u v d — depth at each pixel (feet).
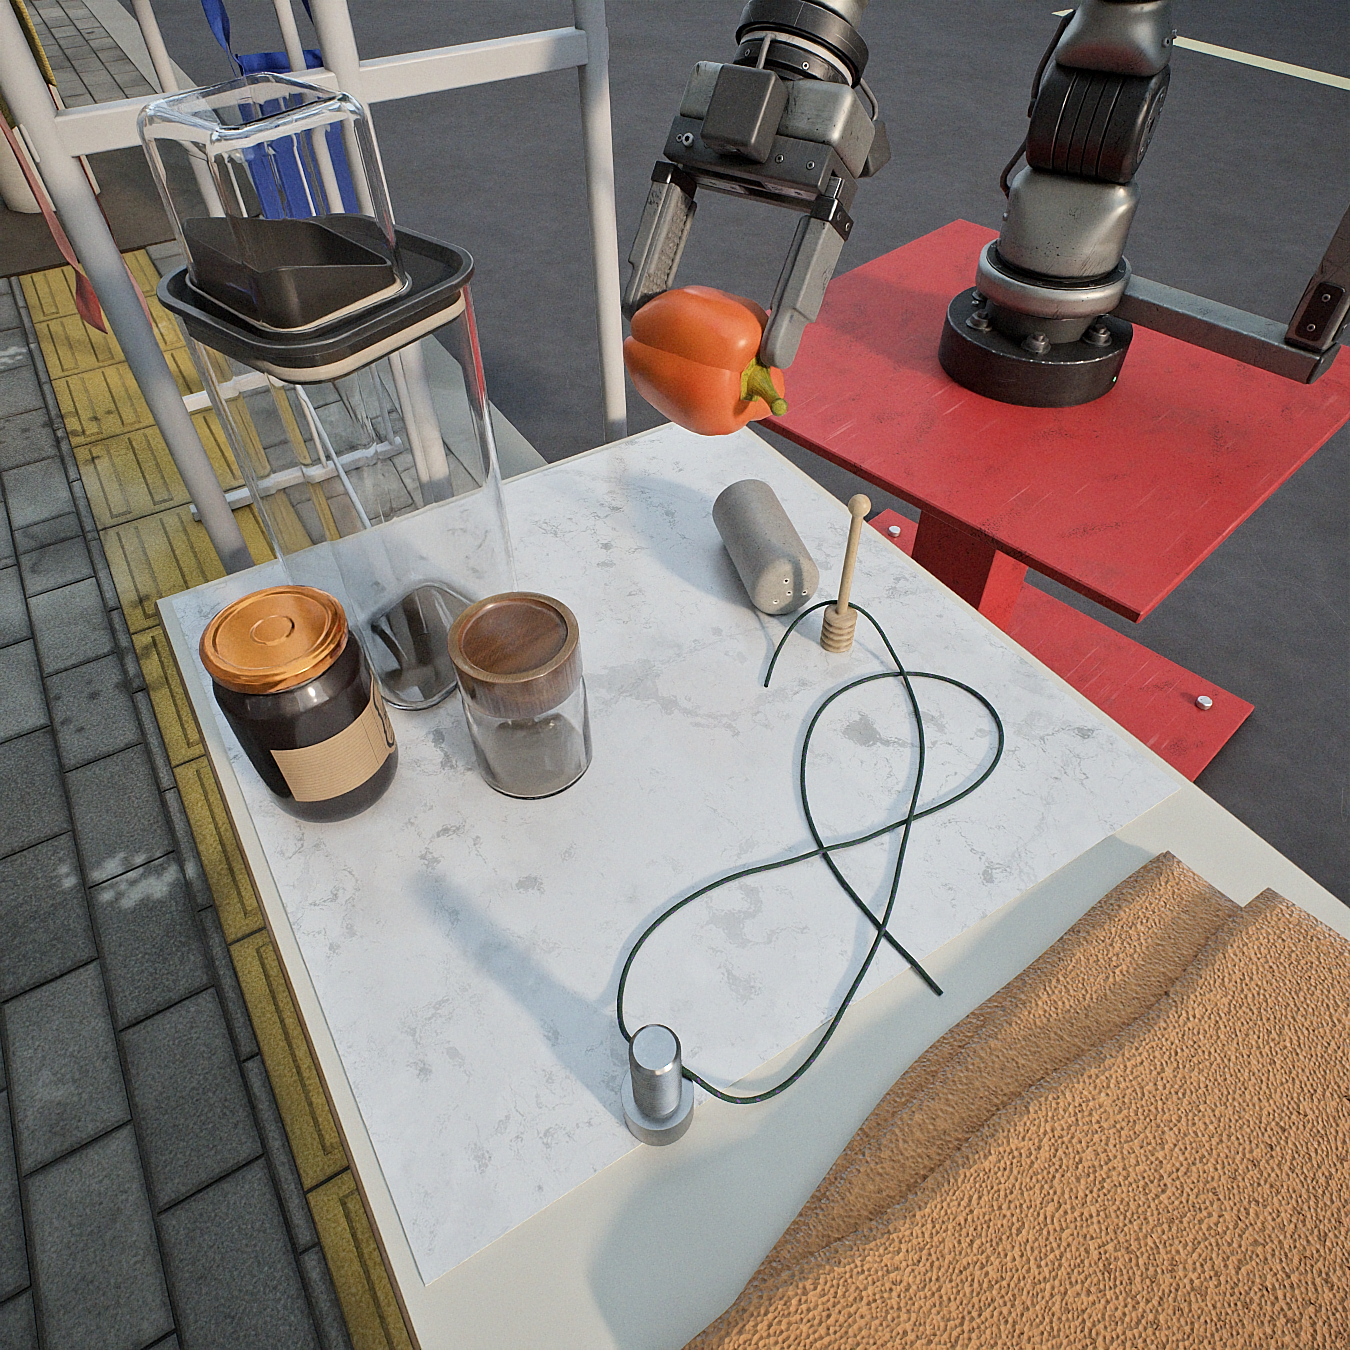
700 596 2.030
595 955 1.459
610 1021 1.386
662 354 1.665
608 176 2.254
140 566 4.993
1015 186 2.631
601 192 2.272
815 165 1.531
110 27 13.097
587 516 2.231
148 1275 2.754
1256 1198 1.161
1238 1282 1.101
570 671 1.496
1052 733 1.754
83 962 3.443
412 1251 1.190
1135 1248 1.123
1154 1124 1.216
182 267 1.399
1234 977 1.349
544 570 2.096
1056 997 1.361
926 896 1.522
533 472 2.369
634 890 1.536
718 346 1.604
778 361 1.642
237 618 1.433
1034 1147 1.195
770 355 1.631
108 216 8.320
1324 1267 1.111
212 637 1.399
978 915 1.498
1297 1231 1.137
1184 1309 1.083
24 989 3.373
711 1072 1.333
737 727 1.774
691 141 1.618
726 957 1.454
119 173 9.065
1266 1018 1.308
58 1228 2.847
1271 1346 1.059
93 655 4.542
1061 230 2.586
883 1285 1.092
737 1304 1.081
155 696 4.362
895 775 1.691
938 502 2.502
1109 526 2.422
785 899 1.522
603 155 2.213
